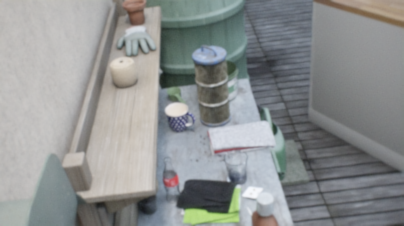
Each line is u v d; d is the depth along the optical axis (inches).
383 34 94.05
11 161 29.35
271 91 141.13
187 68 83.04
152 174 38.61
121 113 47.30
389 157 106.63
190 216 54.96
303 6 196.44
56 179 19.49
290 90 140.36
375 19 94.17
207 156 64.67
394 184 102.62
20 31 33.56
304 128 123.34
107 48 58.32
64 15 45.81
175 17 77.93
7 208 20.34
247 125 68.45
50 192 18.58
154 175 38.51
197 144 67.28
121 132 44.39
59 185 19.78
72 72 46.23
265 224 42.66
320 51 111.21
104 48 56.37
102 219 39.86
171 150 66.76
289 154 112.67
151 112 46.83
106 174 39.28
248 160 62.98
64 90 42.74
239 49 86.35
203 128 70.54
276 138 102.47
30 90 34.14
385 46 94.85
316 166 110.06
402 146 102.02
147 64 56.16
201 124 71.51
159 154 66.28
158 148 67.54
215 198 56.03
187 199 56.73
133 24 67.12
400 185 101.75
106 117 46.97
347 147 114.75
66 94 43.23
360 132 111.17
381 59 97.05
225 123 70.46
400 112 98.61
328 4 103.01
